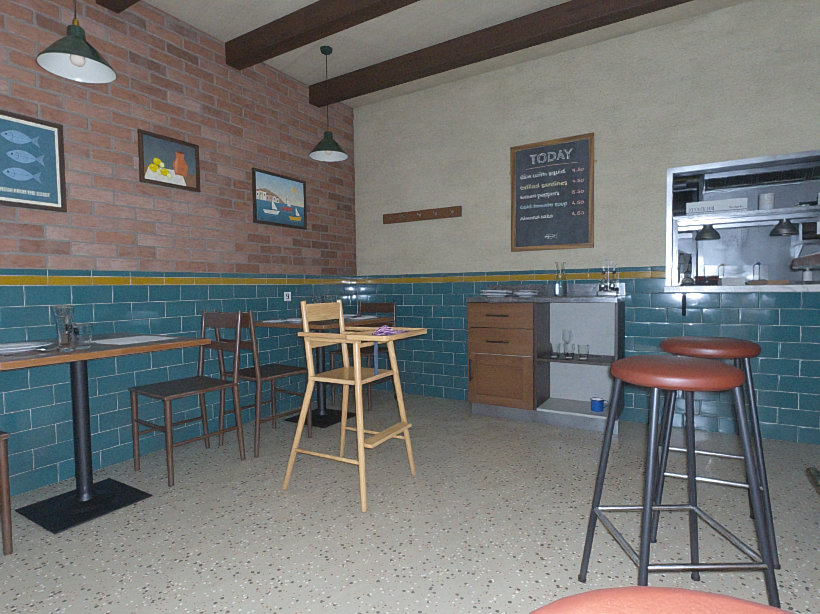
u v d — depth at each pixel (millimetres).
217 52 3150
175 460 2666
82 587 1530
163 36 2827
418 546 1745
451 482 2311
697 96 2979
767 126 2802
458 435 3039
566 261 3457
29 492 2266
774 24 2760
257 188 3440
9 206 2201
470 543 1760
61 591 1511
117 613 1404
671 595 328
